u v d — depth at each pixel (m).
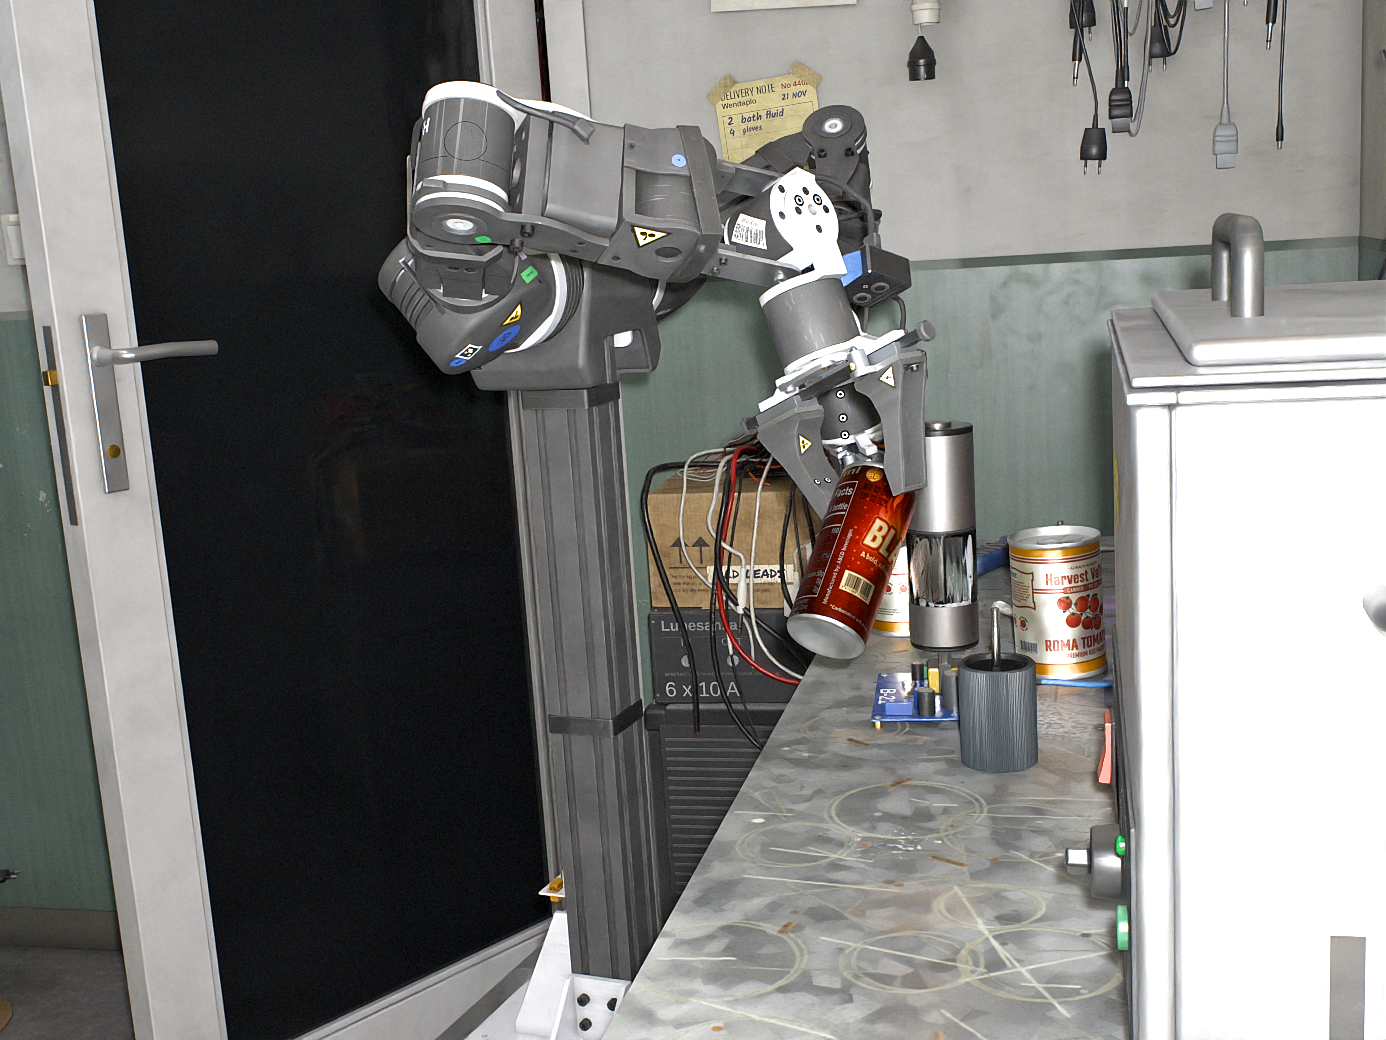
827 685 1.317
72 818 2.863
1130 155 2.253
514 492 2.465
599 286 1.313
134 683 2.016
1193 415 0.564
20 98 1.861
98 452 1.954
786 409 1.103
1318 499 0.561
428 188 0.981
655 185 1.041
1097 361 2.317
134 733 2.022
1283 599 0.570
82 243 1.920
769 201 1.062
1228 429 0.563
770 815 1.043
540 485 1.383
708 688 2.214
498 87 2.356
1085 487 2.357
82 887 2.888
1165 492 0.572
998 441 2.371
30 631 2.805
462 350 1.196
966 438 1.358
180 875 2.086
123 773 2.016
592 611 1.388
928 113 2.302
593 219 1.011
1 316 2.694
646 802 1.472
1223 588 0.574
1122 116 2.162
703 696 2.217
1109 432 2.333
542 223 1.002
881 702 1.238
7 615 2.808
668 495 2.191
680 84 2.371
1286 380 0.555
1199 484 0.568
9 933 2.940
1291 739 0.579
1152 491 0.572
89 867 2.876
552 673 1.416
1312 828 0.584
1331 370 0.552
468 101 0.998
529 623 2.503
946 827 1.004
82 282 1.924
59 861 2.887
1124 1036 0.744
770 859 0.972
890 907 0.896
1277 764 0.582
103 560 1.973
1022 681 1.080
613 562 1.401
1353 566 0.562
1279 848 0.588
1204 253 2.256
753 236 1.073
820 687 1.313
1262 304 0.660
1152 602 0.580
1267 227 2.232
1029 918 0.871
